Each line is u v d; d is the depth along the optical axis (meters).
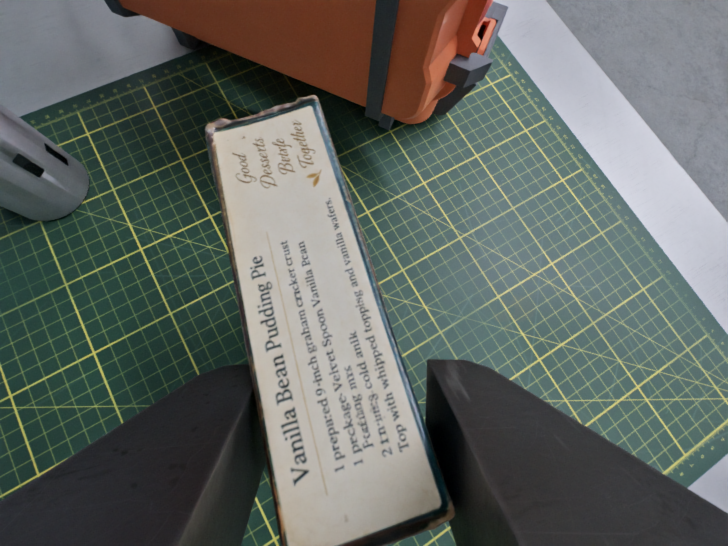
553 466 0.058
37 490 0.053
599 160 0.297
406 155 0.281
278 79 0.289
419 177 0.277
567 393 0.245
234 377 0.086
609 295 0.265
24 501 0.051
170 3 0.201
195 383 0.083
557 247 0.271
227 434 0.065
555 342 0.253
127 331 0.232
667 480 0.055
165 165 0.263
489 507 0.054
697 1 1.583
